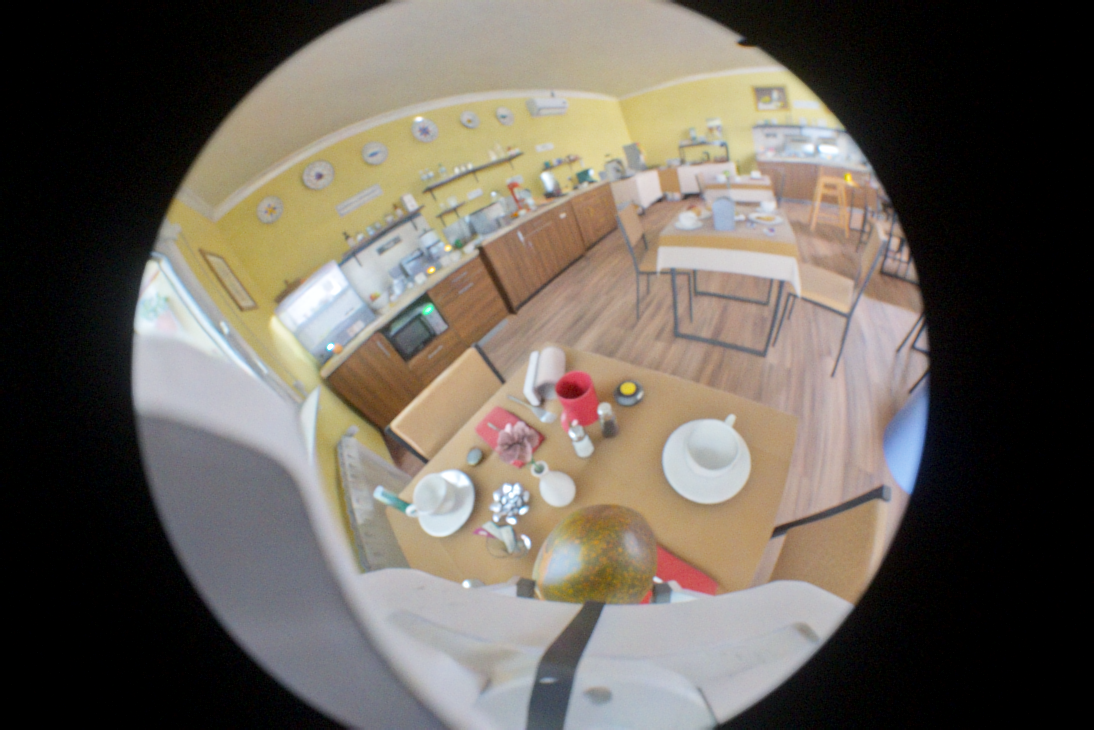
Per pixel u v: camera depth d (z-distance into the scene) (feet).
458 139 6.907
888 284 2.553
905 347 1.710
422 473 1.991
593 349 6.048
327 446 3.234
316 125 3.228
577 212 9.770
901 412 1.211
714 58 4.325
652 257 5.231
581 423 1.699
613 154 12.818
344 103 3.137
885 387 1.835
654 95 9.700
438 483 1.699
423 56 2.886
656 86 9.022
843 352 2.779
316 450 2.828
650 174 12.358
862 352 2.477
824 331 3.294
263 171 3.197
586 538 0.355
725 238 2.920
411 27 1.738
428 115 5.790
